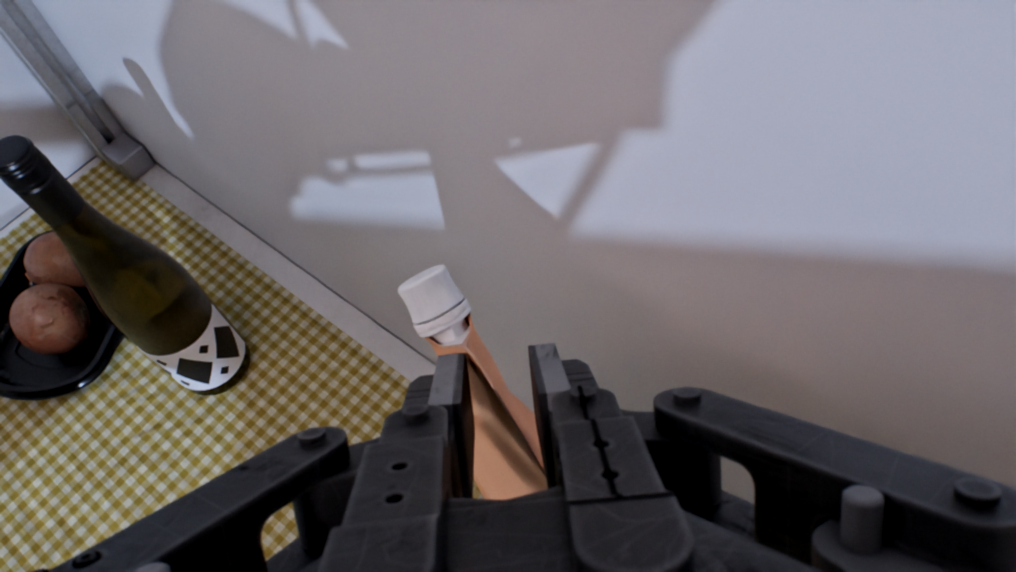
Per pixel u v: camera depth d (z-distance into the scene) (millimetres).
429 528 73
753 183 228
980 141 167
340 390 669
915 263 209
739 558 75
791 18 176
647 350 368
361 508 83
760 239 246
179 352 575
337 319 711
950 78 160
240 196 683
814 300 252
